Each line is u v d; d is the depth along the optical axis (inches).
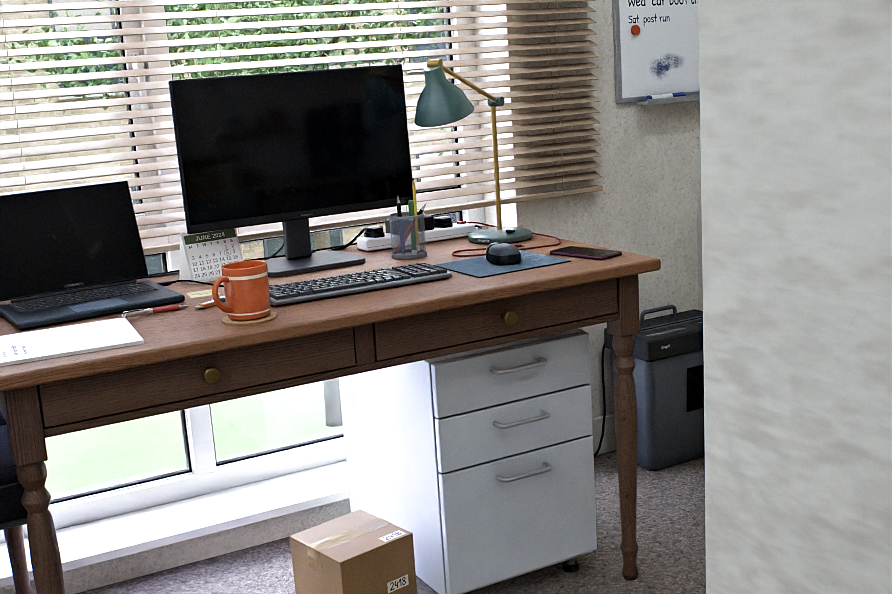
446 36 121.01
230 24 100.16
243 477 116.25
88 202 92.35
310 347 79.61
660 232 129.09
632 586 97.42
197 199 92.08
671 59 125.07
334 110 96.94
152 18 96.05
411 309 81.30
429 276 88.03
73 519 108.33
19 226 89.23
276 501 111.43
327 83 96.35
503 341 87.64
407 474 96.44
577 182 122.35
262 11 100.97
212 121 91.94
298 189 96.18
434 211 112.15
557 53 117.53
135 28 96.41
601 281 91.11
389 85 99.14
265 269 78.20
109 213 93.03
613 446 130.15
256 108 93.59
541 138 117.26
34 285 88.91
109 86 95.98
